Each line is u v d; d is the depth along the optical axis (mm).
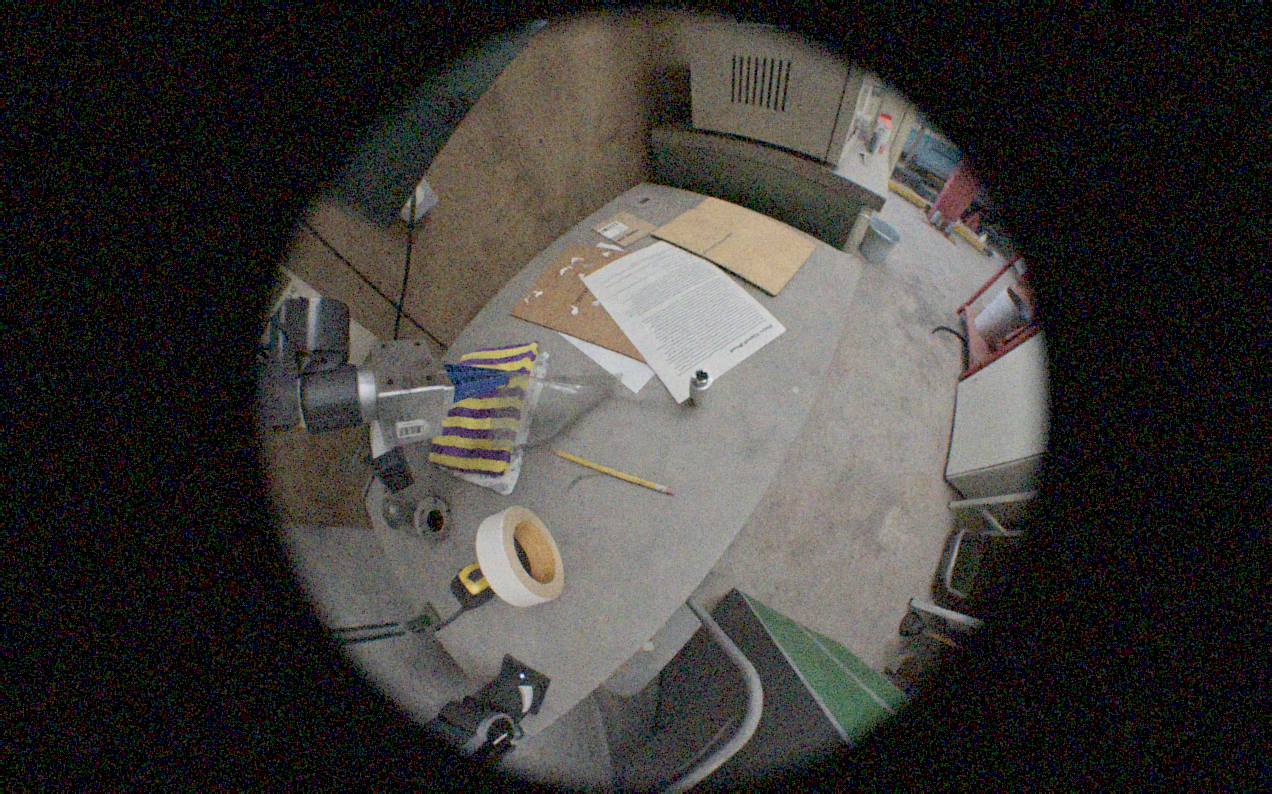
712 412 347
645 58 298
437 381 185
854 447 984
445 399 199
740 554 907
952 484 783
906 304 1215
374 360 154
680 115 507
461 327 470
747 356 369
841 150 288
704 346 381
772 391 348
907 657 541
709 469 323
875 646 621
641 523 308
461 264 389
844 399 1066
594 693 390
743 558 900
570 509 322
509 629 263
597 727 290
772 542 906
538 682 225
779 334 377
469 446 345
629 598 275
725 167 481
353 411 131
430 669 247
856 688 254
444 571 298
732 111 342
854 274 411
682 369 372
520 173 358
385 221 62
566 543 307
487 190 333
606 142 438
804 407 334
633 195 569
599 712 333
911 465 900
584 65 249
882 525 837
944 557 672
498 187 345
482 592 243
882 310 1214
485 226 381
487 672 232
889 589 717
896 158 556
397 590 351
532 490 336
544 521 319
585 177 476
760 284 404
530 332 431
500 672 230
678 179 589
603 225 518
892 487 887
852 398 1062
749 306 400
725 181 519
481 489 343
